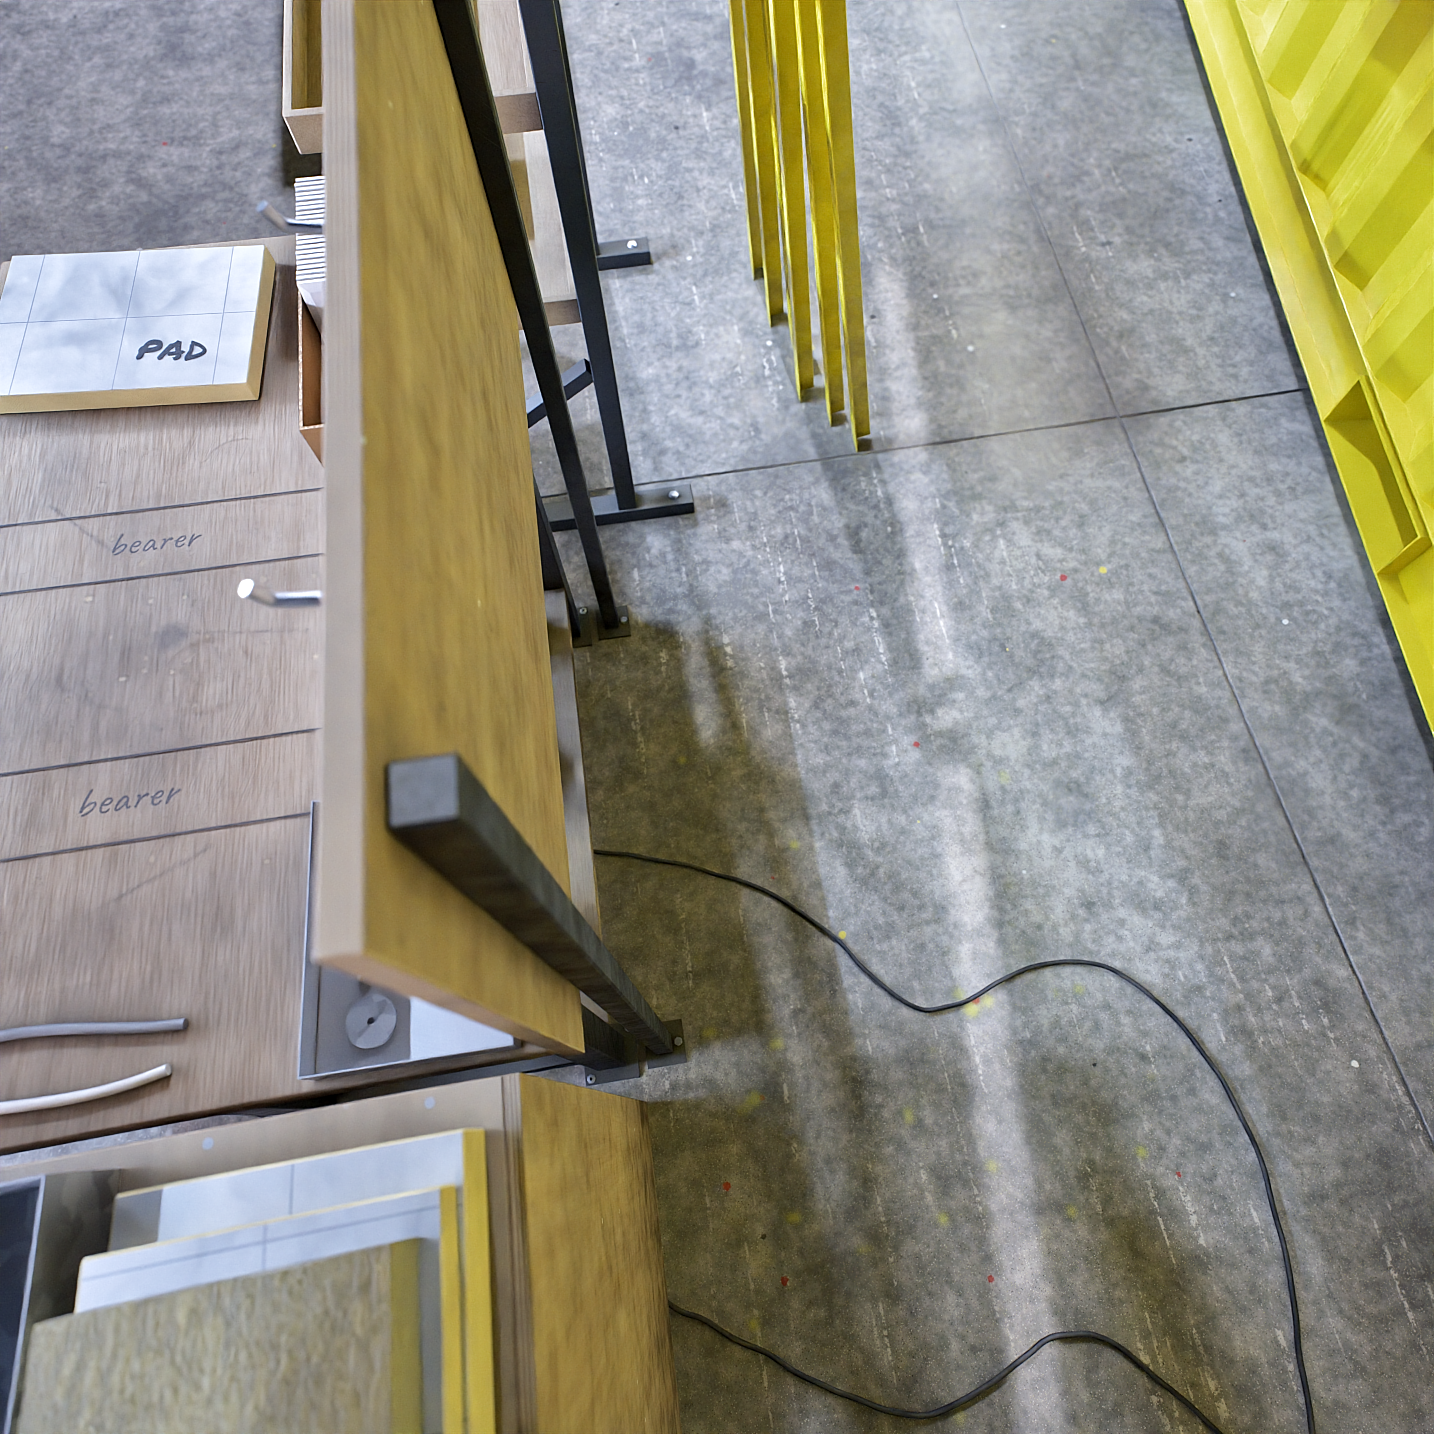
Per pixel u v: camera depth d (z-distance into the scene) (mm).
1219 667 1838
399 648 419
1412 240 1745
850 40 2622
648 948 1633
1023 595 1910
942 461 2048
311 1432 444
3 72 2588
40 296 1031
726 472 2049
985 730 1791
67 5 2701
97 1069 737
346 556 391
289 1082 730
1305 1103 1525
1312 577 1917
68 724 855
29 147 2473
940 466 2043
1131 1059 1553
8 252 2325
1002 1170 1489
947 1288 1427
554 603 1686
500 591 709
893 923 1645
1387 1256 1442
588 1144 860
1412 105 1720
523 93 1215
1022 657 1853
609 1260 888
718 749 1782
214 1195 553
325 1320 464
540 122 1250
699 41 2630
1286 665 1838
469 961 460
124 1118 723
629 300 2251
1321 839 1698
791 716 1808
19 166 2445
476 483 677
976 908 1654
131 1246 544
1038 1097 1531
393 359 491
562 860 822
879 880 1676
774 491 2023
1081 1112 1521
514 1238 585
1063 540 1962
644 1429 965
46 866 803
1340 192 1937
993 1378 1378
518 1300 573
